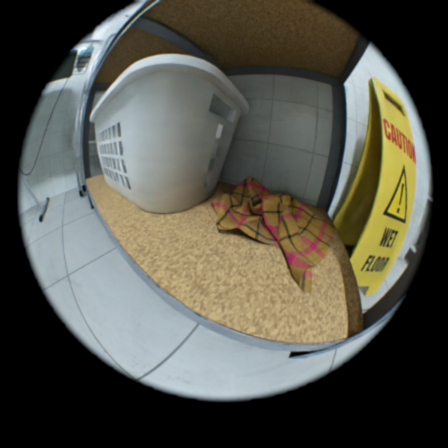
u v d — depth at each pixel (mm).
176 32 126
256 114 372
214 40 184
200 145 207
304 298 91
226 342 112
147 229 180
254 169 428
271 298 98
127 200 254
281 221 203
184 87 131
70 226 229
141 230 174
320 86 242
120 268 206
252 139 403
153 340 85
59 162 331
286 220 198
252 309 88
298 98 294
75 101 280
